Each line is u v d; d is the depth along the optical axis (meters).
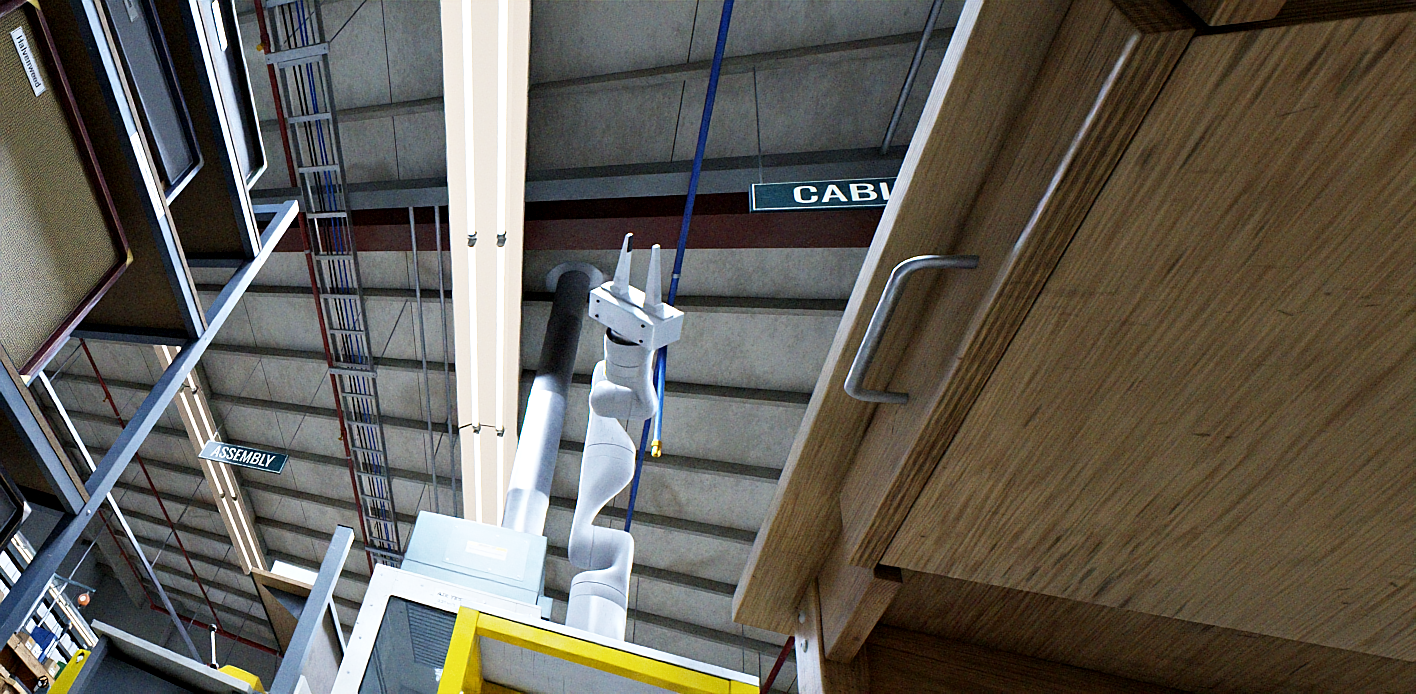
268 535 7.288
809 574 0.791
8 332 1.305
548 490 2.785
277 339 5.168
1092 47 0.388
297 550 7.194
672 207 3.045
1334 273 0.375
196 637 9.588
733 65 2.686
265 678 8.807
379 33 3.339
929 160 0.498
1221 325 0.411
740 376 3.592
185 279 1.657
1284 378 0.413
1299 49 0.332
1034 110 0.437
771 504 0.784
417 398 4.857
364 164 3.846
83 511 1.424
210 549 8.237
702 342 3.571
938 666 0.741
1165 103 0.364
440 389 4.692
